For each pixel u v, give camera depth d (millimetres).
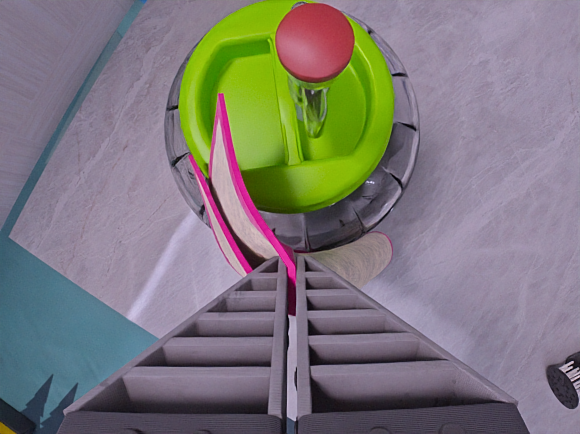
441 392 86
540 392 452
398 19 464
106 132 469
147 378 82
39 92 416
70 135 470
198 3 470
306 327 97
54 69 418
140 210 466
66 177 469
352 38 118
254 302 111
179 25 470
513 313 455
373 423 71
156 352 90
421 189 460
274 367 84
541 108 459
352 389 84
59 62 419
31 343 468
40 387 467
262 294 111
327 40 118
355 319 101
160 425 71
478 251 457
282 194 232
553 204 456
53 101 444
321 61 118
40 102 425
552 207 456
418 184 460
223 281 463
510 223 457
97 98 470
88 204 468
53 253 468
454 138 460
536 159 458
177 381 83
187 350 92
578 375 419
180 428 70
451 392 86
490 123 460
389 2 465
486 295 456
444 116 461
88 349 467
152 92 469
